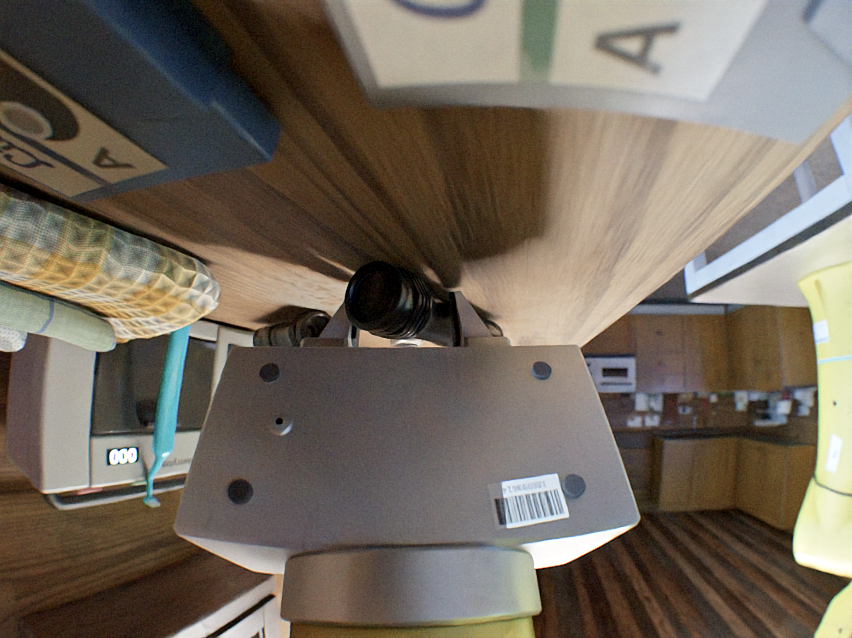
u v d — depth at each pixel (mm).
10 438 168
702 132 53
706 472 3030
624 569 2224
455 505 78
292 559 74
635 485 3474
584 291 164
